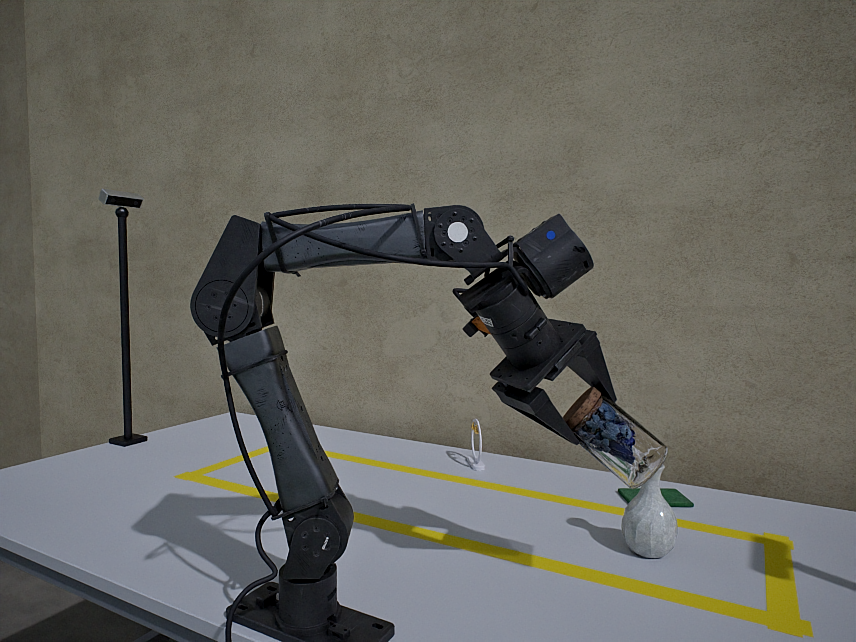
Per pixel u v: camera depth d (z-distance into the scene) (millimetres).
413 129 1429
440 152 1400
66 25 2023
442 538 874
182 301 1838
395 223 592
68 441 2160
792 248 1083
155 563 790
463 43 1357
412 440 1483
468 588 732
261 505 997
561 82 1259
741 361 1132
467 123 1364
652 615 676
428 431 1460
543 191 1291
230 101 1697
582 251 598
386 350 1502
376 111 1474
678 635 638
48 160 2116
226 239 583
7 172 2240
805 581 756
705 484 1175
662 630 647
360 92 1493
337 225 594
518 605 695
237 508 983
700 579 759
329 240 541
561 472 1183
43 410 2223
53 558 807
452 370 1419
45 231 2150
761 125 1094
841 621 667
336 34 1516
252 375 598
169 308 1868
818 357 1074
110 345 2015
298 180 1600
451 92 1378
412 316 1461
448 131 1387
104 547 836
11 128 2210
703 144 1141
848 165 1037
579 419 652
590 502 1022
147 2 1832
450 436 1432
